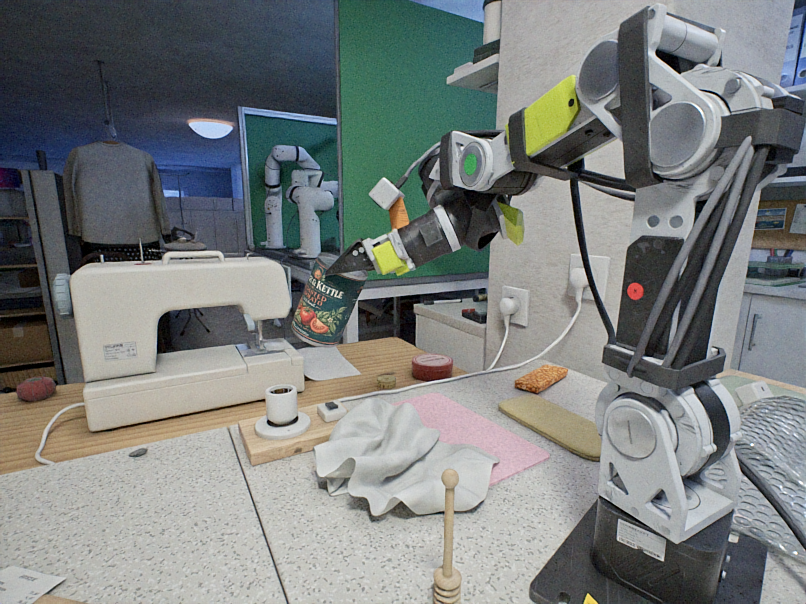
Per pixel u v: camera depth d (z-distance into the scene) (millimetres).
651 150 271
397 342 1332
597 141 364
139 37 2246
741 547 359
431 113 1563
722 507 308
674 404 286
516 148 379
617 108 310
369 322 4738
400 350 1251
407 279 1651
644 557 305
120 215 2878
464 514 410
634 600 308
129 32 2186
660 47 280
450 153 453
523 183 438
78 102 3537
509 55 947
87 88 3148
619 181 374
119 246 2996
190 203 6038
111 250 3088
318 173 2311
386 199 465
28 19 2050
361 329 3587
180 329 4383
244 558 355
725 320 925
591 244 815
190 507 417
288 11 1951
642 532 303
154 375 797
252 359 891
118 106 3656
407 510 415
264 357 905
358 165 1460
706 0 688
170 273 785
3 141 5420
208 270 816
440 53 1537
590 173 395
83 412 840
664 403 292
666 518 289
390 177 1528
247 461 497
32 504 420
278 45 2337
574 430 561
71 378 2852
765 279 1892
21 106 3680
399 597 320
